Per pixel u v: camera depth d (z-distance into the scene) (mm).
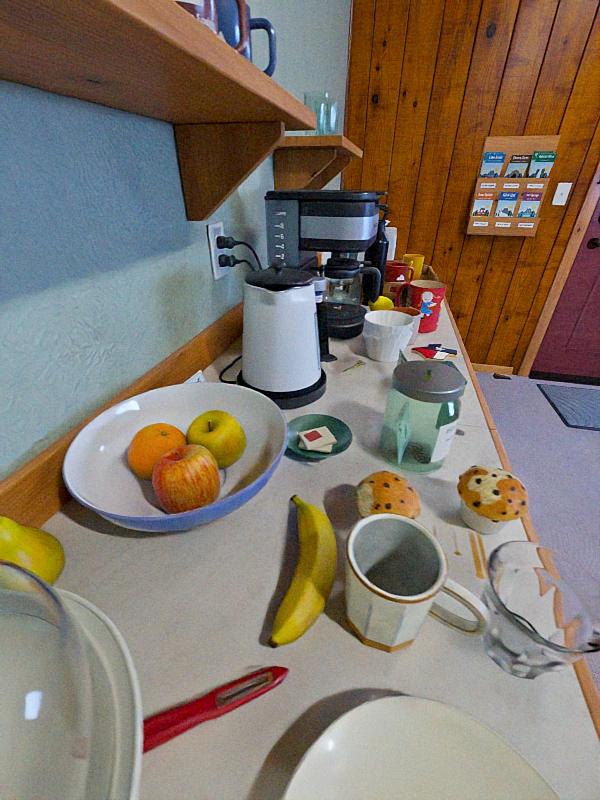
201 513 332
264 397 502
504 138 1986
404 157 2147
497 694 284
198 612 337
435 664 302
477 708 277
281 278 566
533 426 2109
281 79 1035
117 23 210
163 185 582
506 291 2393
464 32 1818
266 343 589
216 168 602
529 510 1568
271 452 459
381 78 1986
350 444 554
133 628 325
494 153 2023
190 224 675
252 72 362
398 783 229
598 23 1697
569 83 1823
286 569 375
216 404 541
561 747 258
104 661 236
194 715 264
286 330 577
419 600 256
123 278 521
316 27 1310
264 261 1097
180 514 324
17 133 354
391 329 749
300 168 1045
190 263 692
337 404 653
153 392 515
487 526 400
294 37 1096
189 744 258
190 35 257
